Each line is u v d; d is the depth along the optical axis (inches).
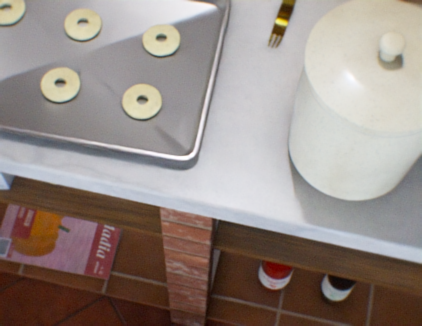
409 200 34.74
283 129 36.36
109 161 35.44
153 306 68.31
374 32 29.41
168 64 37.92
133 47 38.37
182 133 36.12
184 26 39.02
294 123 32.91
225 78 37.66
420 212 34.47
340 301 63.89
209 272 53.08
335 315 64.14
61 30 38.79
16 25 38.90
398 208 34.54
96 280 65.26
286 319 63.92
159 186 34.88
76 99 36.90
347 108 28.18
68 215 51.59
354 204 34.60
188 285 55.33
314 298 64.80
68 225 67.36
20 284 69.05
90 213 51.17
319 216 34.31
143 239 67.05
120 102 36.86
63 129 36.12
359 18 29.87
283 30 38.95
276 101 37.08
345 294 61.84
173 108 36.75
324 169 32.47
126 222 50.90
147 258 66.24
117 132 36.09
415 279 49.35
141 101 36.90
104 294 65.24
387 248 34.20
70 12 39.33
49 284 69.09
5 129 35.34
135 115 36.15
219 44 37.74
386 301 64.76
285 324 63.73
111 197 51.73
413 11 30.30
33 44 38.37
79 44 38.41
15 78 37.41
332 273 49.90
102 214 51.15
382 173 31.47
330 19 30.07
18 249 66.25
